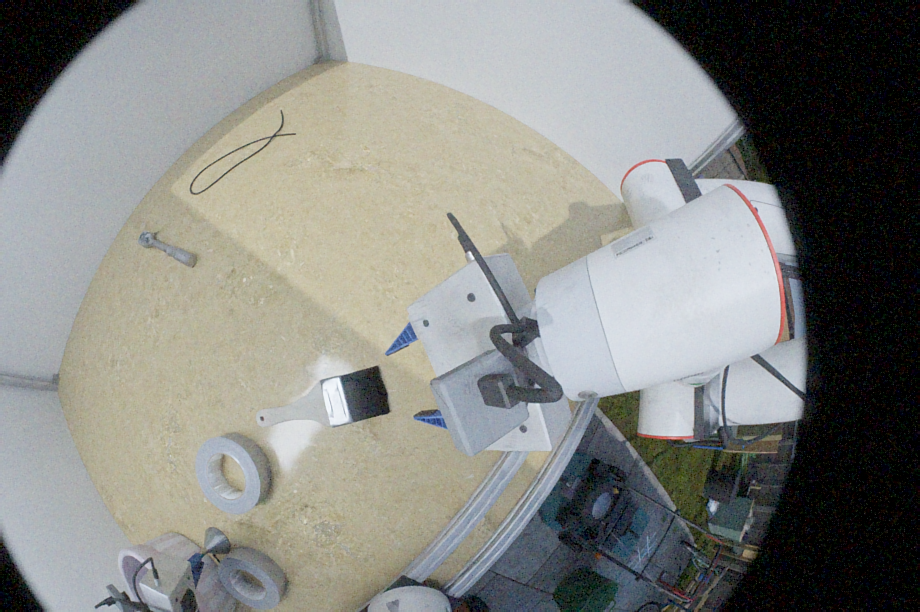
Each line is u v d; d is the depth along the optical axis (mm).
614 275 80
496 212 450
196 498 370
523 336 126
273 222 447
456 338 186
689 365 56
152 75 191
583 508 841
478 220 446
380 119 495
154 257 445
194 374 405
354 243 438
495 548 331
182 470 378
